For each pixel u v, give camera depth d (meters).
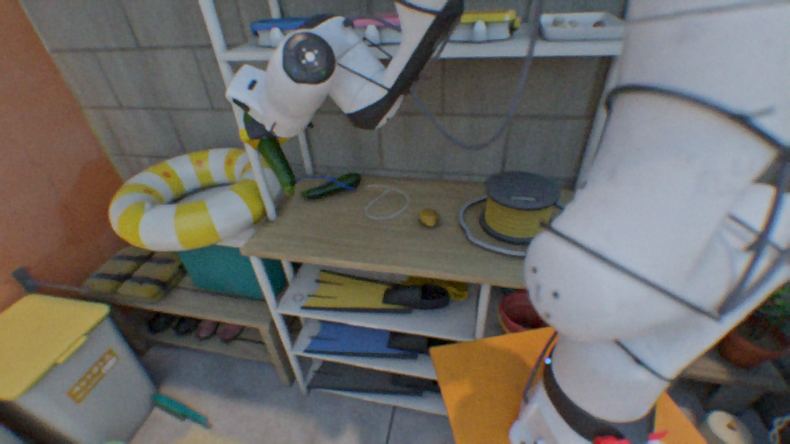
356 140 1.180
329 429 1.298
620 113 0.266
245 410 1.373
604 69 0.902
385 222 1.007
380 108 0.528
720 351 1.216
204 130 1.296
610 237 0.256
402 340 1.176
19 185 1.200
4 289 1.185
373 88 0.520
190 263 1.255
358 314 1.058
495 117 1.037
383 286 1.129
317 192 1.111
